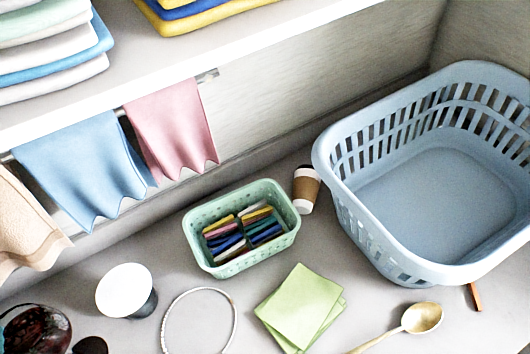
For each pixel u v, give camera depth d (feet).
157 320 2.299
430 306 2.244
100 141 1.737
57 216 2.243
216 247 2.533
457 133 2.977
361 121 2.382
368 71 2.970
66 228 2.350
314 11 1.219
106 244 2.590
